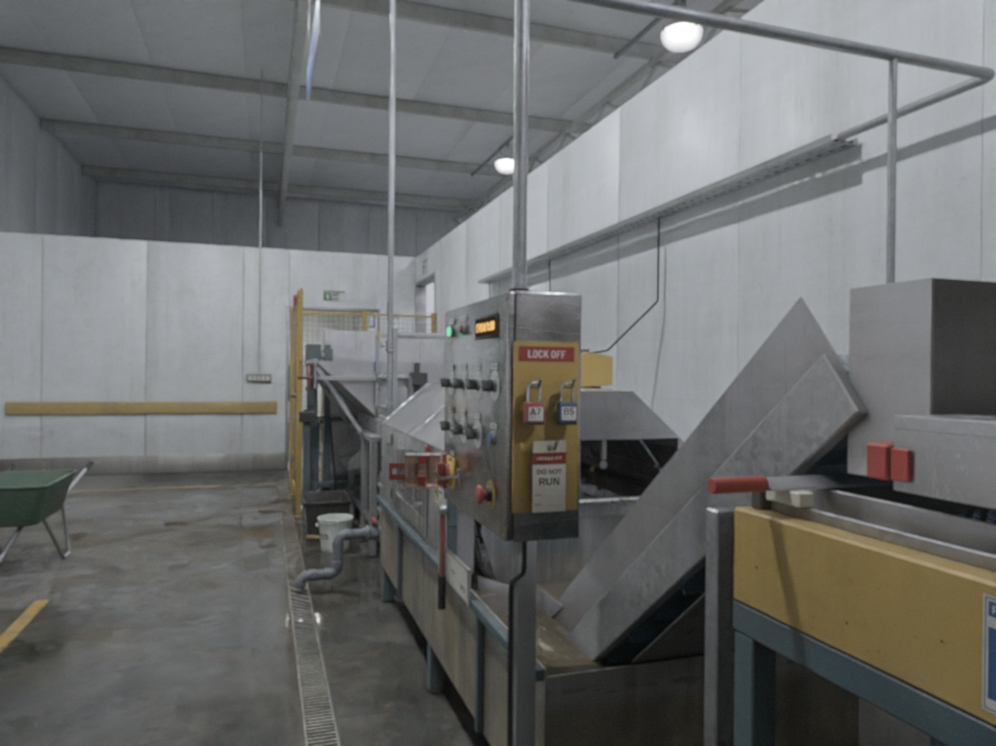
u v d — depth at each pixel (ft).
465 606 8.094
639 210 13.604
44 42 29.066
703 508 4.926
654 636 6.202
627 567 6.118
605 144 14.994
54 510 15.930
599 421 9.096
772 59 10.065
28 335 28.752
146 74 31.139
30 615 12.788
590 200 15.661
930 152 7.657
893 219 6.247
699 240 11.715
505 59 30.193
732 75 10.926
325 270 32.401
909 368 3.449
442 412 11.055
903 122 7.985
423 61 30.472
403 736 8.688
